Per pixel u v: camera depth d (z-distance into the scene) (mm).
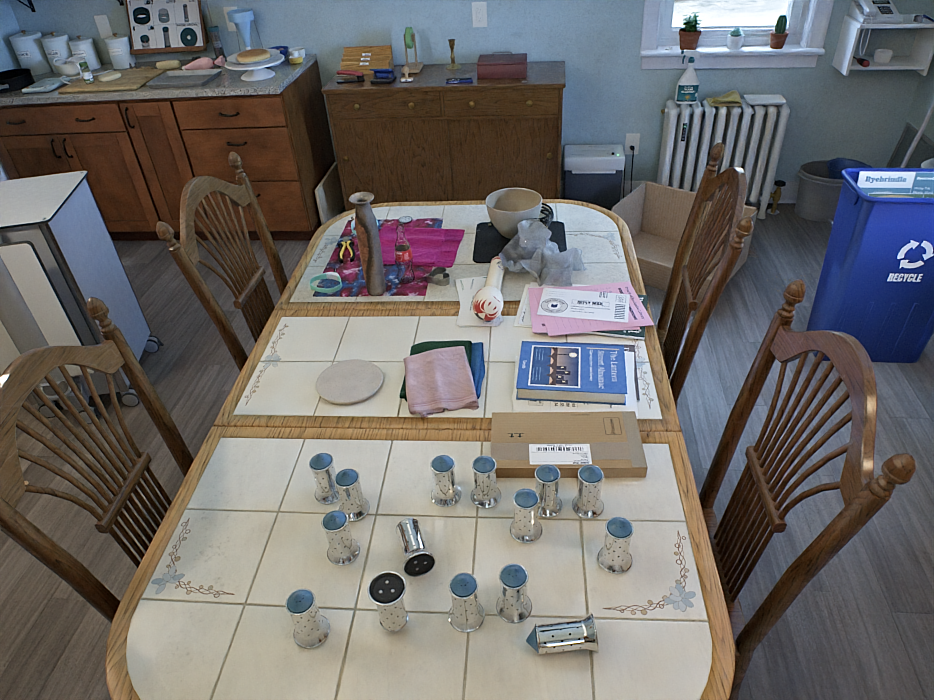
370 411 1525
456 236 2168
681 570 1151
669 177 3816
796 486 1193
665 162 3617
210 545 1249
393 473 1370
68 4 3653
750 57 3426
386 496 1322
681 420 2506
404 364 1617
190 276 1745
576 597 1122
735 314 3028
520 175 3559
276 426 1505
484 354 1670
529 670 1027
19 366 1191
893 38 3298
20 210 2284
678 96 3454
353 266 2056
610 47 3492
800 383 2632
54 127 3463
